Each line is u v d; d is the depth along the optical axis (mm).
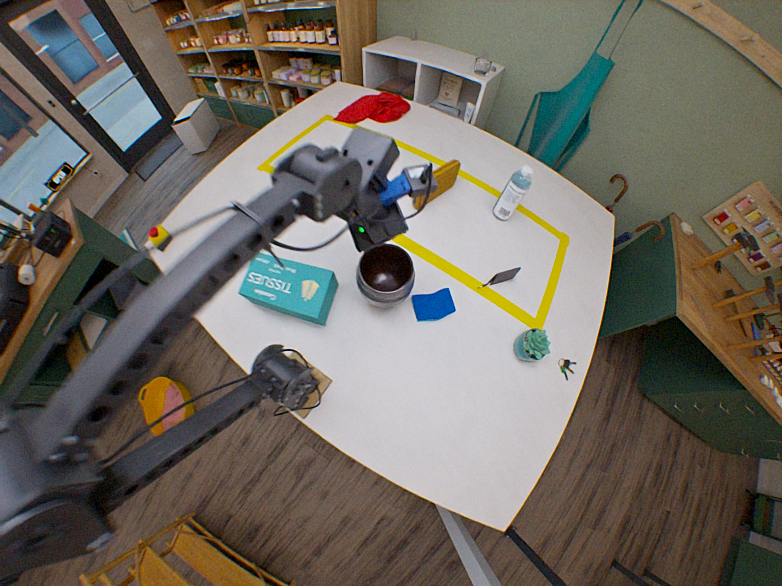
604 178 1034
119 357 105
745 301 636
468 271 695
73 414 75
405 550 972
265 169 831
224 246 168
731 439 735
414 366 600
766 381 442
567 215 794
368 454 518
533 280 691
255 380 362
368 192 323
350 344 616
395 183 352
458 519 844
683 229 770
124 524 797
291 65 1425
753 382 465
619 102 681
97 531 73
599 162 988
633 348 1430
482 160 869
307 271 591
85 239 727
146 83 1645
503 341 624
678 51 363
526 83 915
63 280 638
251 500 1049
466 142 906
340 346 613
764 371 477
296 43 1105
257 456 1167
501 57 869
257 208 194
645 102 594
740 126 351
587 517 972
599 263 724
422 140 897
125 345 111
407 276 598
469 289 675
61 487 54
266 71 1356
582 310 658
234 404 299
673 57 390
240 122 2136
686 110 483
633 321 908
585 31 541
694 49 319
